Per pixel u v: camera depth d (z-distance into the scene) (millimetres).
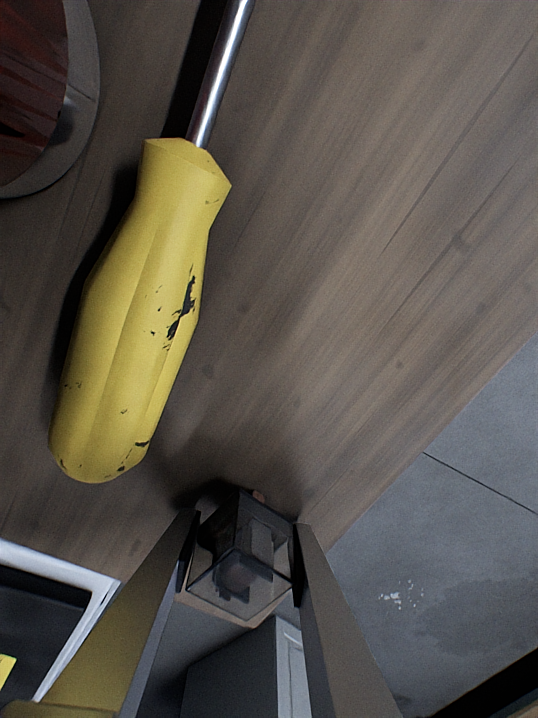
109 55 89
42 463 141
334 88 91
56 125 79
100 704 66
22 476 143
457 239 106
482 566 1459
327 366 123
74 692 67
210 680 1599
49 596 324
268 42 87
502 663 1747
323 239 106
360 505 150
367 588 1515
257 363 123
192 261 87
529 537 1390
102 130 95
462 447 1213
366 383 126
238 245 107
